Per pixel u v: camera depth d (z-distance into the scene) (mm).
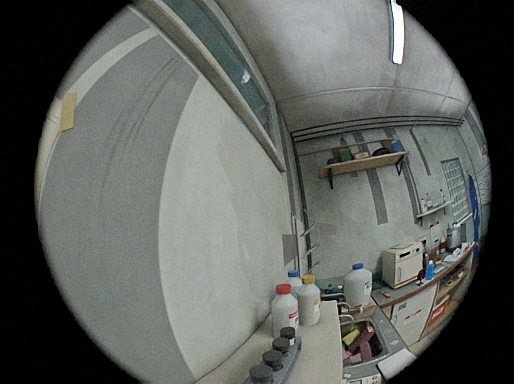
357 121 1429
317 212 1564
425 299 355
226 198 275
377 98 1023
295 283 348
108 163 81
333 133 1571
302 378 66
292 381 63
